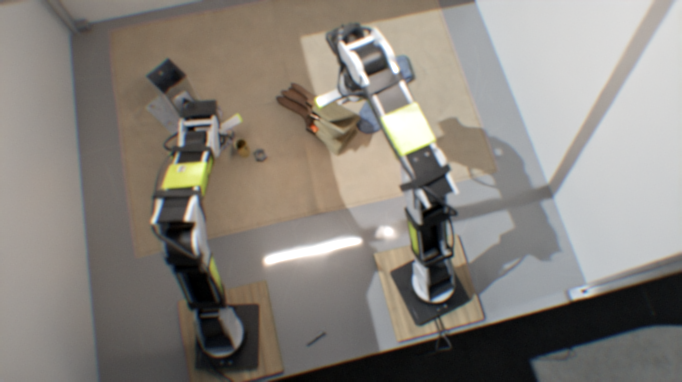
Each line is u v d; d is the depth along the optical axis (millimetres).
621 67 949
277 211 1319
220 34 1490
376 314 1238
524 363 1968
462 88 1436
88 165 1358
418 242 1016
